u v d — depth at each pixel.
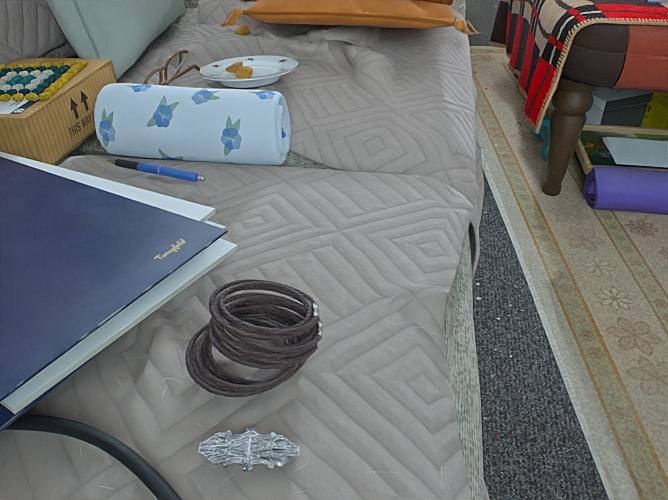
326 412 0.388
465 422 0.430
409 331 0.452
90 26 0.823
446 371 0.439
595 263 1.243
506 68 2.220
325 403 0.392
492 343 1.068
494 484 0.840
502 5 1.973
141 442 0.360
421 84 0.879
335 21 0.899
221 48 0.921
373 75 0.847
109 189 0.552
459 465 0.380
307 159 0.751
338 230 0.556
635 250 1.278
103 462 0.353
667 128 1.704
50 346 0.366
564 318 1.108
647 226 1.352
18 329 0.380
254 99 0.660
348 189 0.623
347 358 0.424
